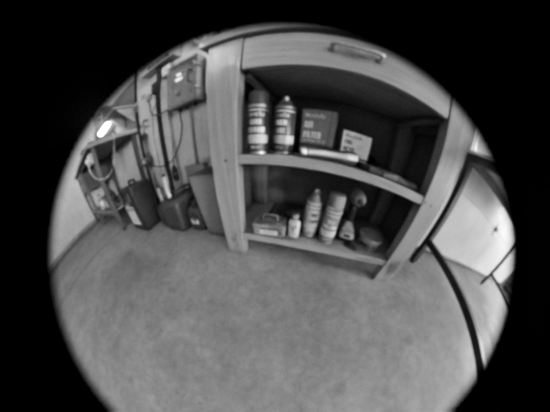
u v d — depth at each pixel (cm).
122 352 23.9
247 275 59.0
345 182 63.7
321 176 65.0
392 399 21.5
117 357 21.3
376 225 71.9
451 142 12.0
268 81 23.7
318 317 47.1
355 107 35.2
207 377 29.0
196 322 41.7
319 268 64.2
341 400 25.5
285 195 77.6
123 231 79.4
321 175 64.6
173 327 38.4
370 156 42.2
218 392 26.2
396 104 18.5
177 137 64.7
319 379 31.3
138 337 31.1
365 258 52.5
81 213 65.1
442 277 61.6
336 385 29.4
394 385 25.2
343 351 37.6
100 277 43.3
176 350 32.8
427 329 38.1
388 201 59.7
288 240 55.9
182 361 30.7
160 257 62.0
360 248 55.5
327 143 38.3
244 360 35.0
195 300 47.9
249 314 46.7
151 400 16.7
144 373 22.6
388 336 39.6
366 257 52.0
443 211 42.9
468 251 59.3
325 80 19.7
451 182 19.7
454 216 51.4
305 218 53.7
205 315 44.2
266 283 56.8
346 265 66.4
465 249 60.2
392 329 41.5
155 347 31.0
